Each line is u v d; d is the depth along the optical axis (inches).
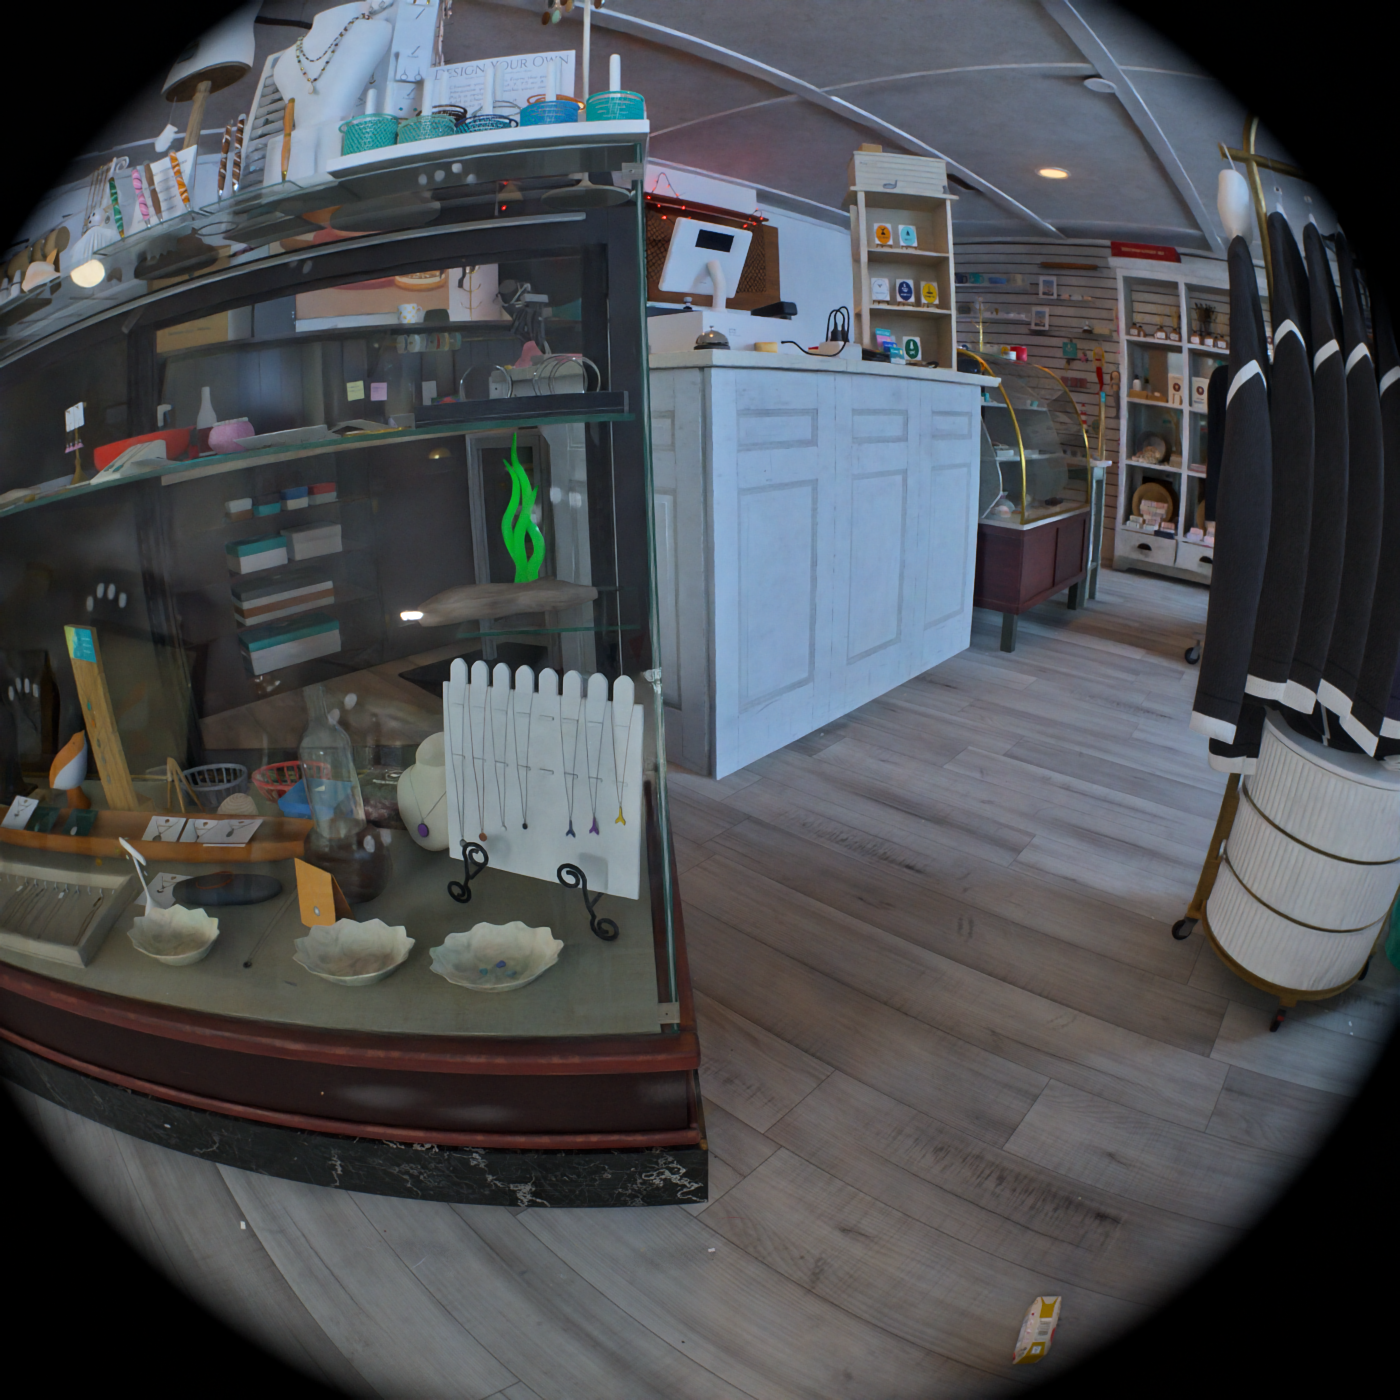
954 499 109.06
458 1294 28.65
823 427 83.21
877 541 95.86
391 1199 34.35
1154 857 63.69
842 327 83.19
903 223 103.31
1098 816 71.77
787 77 87.64
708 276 79.10
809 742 91.44
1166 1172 31.51
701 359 66.88
